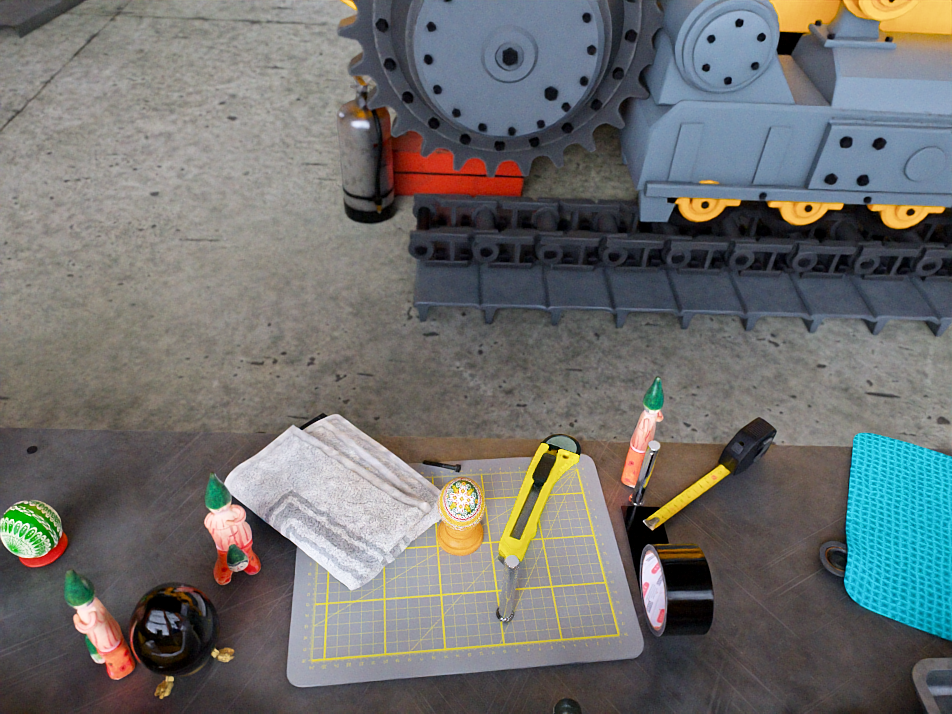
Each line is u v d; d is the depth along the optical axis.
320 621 0.635
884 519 0.741
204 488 0.734
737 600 0.671
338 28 1.933
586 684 0.610
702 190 2.067
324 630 0.630
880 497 0.761
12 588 0.648
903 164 2.016
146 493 0.727
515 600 0.658
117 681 0.594
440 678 0.608
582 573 0.680
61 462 0.749
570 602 0.659
